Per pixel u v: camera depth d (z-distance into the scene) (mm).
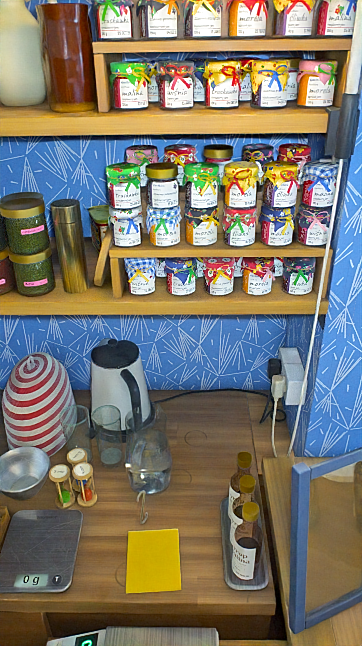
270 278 903
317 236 851
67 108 764
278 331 1318
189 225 860
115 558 972
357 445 1091
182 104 768
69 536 995
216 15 707
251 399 1378
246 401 1371
